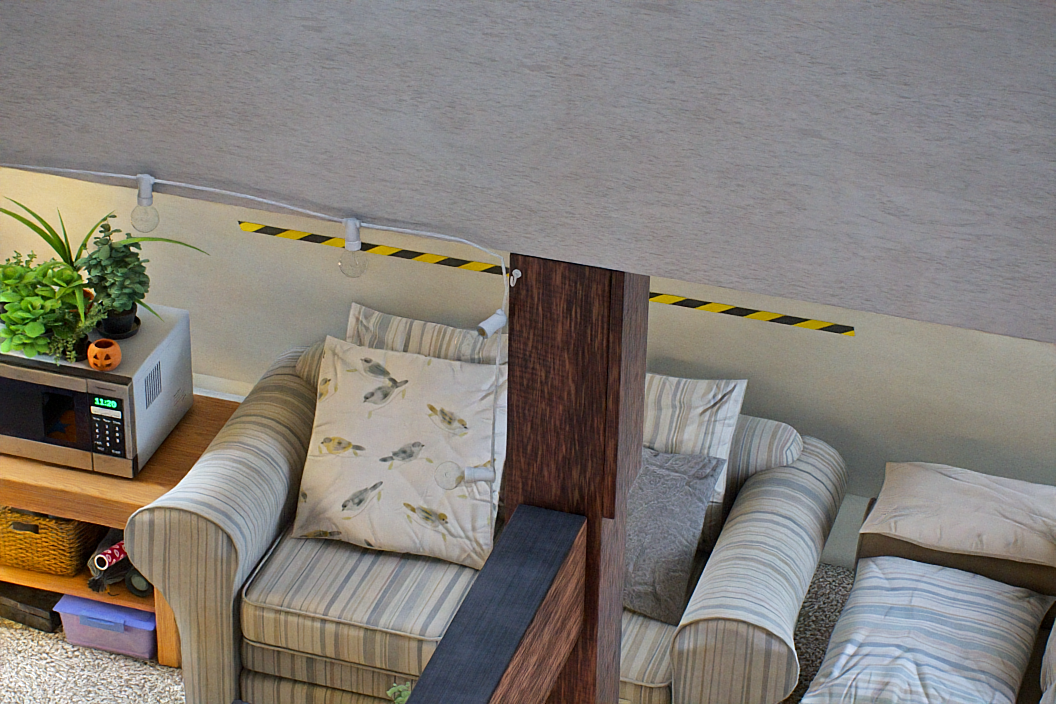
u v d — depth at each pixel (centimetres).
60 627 779.5
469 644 361.8
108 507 745.2
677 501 716.2
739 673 680.5
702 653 682.1
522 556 378.8
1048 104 337.1
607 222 364.0
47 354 744.7
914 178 347.3
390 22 359.8
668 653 700.5
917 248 351.8
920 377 721.8
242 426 747.3
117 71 376.4
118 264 742.4
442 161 367.3
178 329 760.7
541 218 366.8
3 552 772.0
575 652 399.6
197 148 378.3
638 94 353.6
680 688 687.7
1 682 757.9
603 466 382.8
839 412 752.5
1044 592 706.1
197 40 370.1
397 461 732.9
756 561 696.3
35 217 745.3
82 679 759.5
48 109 382.9
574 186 362.9
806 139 349.3
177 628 757.1
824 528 724.0
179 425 773.4
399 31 360.0
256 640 723.8
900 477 720.8
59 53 377.9
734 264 361.1
